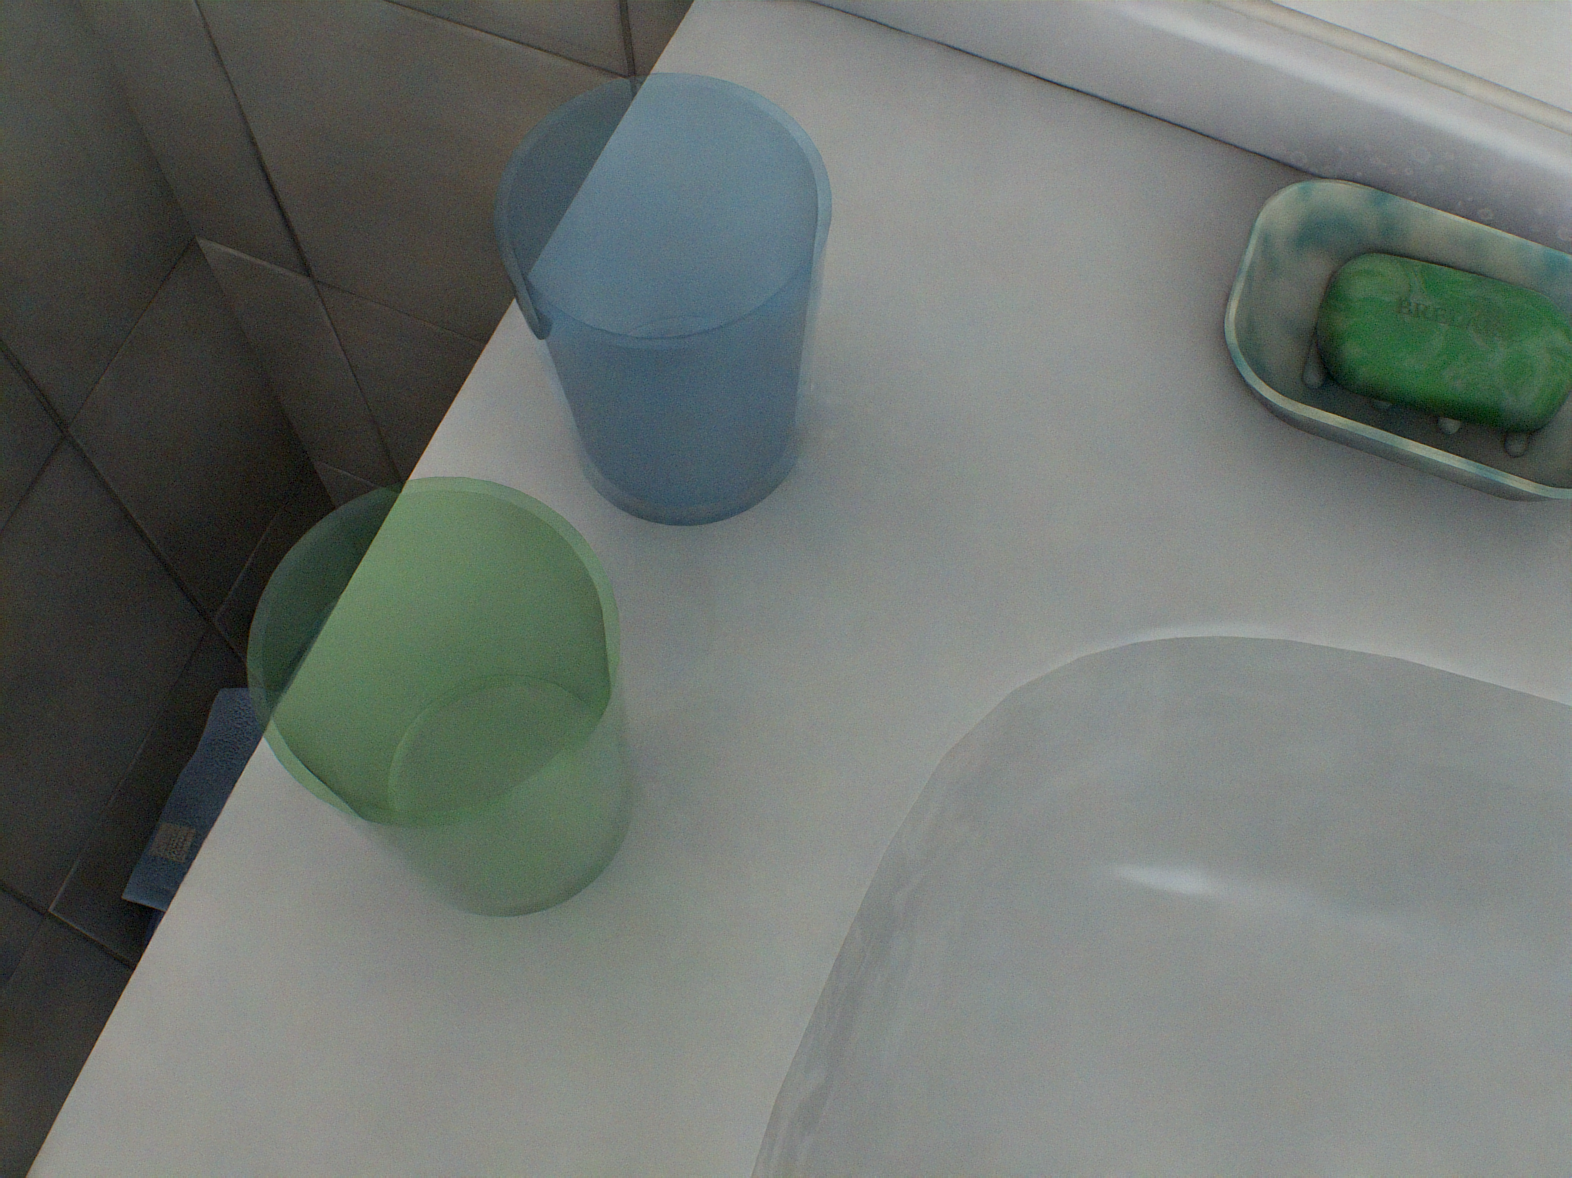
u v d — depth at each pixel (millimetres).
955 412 483
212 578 1080
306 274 903
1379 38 474
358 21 676
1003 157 517
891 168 515
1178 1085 537
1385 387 459
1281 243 491
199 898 429
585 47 634
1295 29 479
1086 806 532
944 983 522
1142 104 516
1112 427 481
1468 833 524
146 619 1019
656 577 463
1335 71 475
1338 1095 537
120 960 1147
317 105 746
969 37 522
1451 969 548
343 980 421
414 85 701
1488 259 484
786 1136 431
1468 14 453
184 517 1019
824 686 451
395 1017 418
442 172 754
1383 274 468
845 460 477
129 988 420
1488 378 454
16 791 945
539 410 483
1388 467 476
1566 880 524
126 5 735
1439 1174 527
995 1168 522
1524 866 527
